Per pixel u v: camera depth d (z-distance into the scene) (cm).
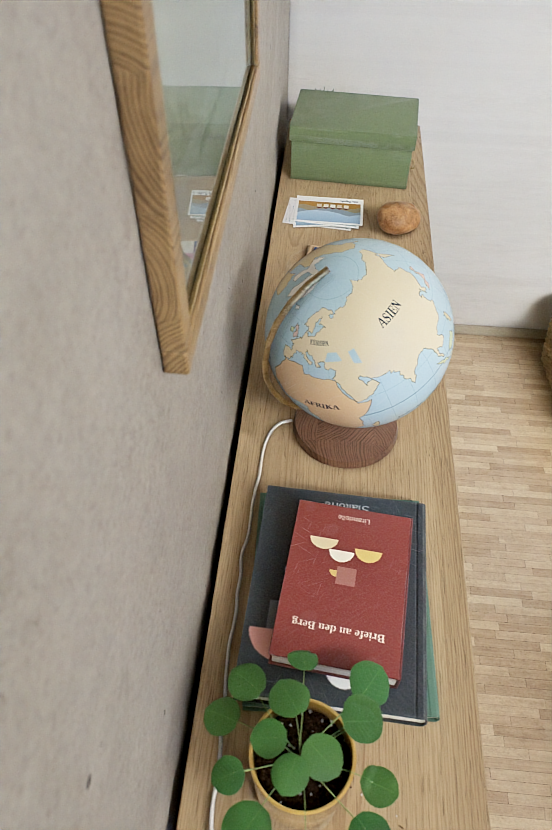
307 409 89.9
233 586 90.5
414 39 166.2
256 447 105.7
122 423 44.5
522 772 147.0
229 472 108.7
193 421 71.6
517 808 142.5
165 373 56.3
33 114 27.9
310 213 146.6
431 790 75.0
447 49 167.3
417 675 78.5
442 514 98.2
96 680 42.9
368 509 93.1
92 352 37.5
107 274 39.1
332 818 73.1
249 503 99.0
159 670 63.2
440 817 73.3
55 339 32.0
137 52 35.8
